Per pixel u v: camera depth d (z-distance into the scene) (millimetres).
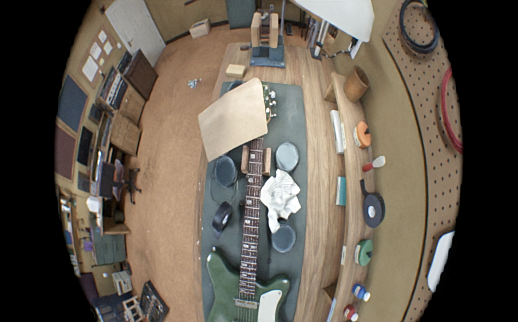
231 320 268
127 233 1045
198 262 370
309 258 364
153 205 1282
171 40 2180
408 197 128
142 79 1439
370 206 237
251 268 313
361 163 306
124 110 1175
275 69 557
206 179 438
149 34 1511
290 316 297
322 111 496
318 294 319
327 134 470
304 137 461
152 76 1703
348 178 302
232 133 318
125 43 896
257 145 401
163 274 1039
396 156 192
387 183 225
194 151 1439
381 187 252
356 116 345
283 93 511
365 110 347
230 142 318
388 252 158
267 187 411
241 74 531
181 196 1312
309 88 525
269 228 392
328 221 392
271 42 447
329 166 439
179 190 1330
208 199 420
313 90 523
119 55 852
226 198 420
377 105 273
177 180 1360
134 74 1197
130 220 1203
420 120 83
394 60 147
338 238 371
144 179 1374
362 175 297
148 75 1579
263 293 299
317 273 345
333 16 85
